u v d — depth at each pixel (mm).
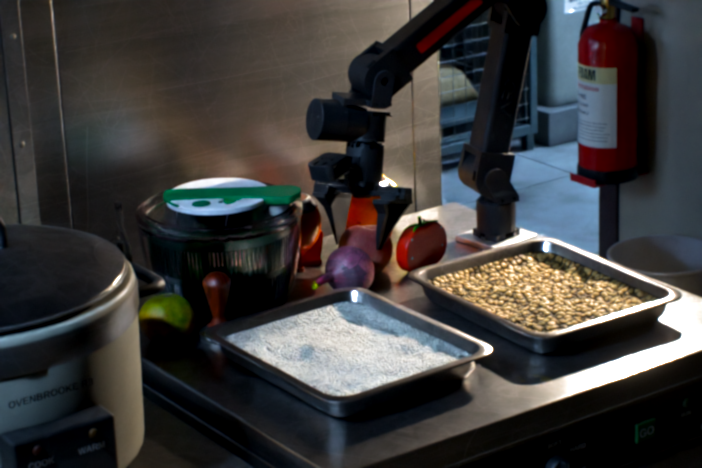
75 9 2780
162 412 2545
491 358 2596
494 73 2931
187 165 2954
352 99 2837
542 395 2475
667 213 4807
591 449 2518
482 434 2398
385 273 2919
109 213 2896
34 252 2324
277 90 3015
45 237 2388
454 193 6094
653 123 4777
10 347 2156
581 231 5707
